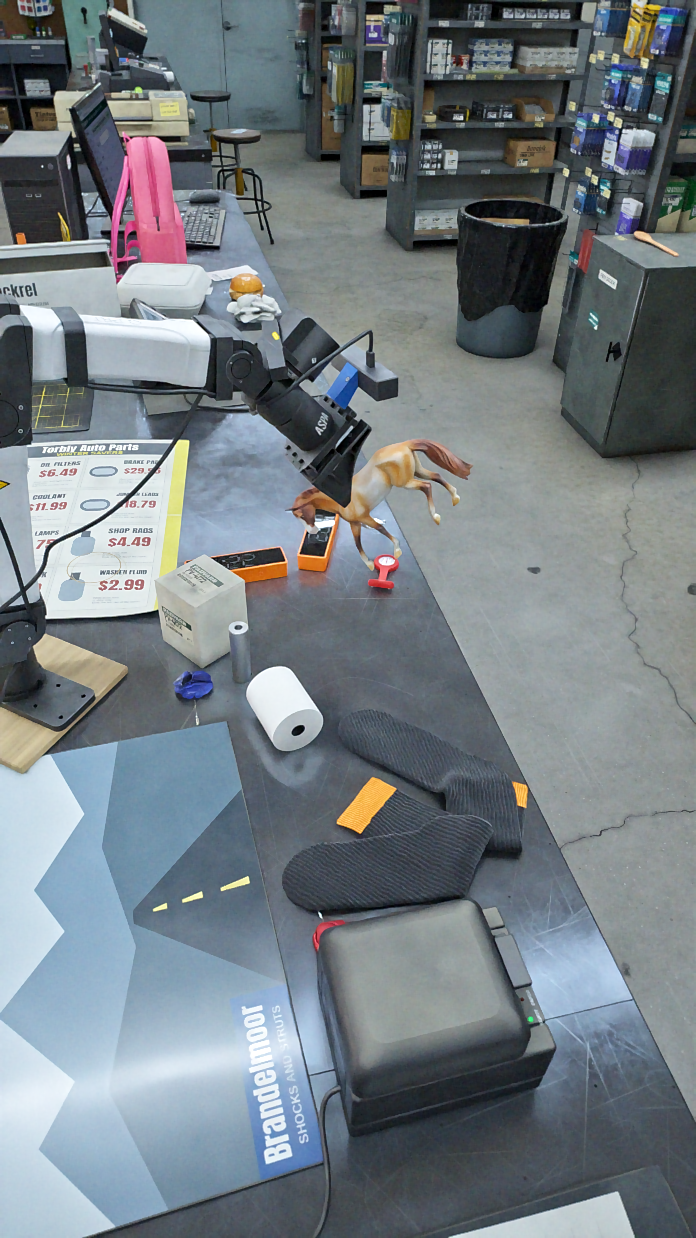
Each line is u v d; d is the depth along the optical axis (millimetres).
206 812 894
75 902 807
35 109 8630
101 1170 632
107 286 1735
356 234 6324
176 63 9060
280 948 778
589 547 3078
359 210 6898
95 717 1002
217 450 1534
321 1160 641
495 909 725
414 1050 597
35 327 753
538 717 2389
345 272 5585
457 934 665
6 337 732
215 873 836
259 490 1426
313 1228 609
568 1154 651
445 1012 616
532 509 3277
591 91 7594
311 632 1136
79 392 1709
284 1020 723
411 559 1277
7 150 2163
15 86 8434
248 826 881
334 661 1091
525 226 3989
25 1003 729
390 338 4666
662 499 3362
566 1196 626
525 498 3341
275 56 9226
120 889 819
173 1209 614
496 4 5427
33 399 1678
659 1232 609
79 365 794
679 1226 613
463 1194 628
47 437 1558
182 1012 727
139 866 840
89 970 754
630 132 3295
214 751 961
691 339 3338
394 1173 638
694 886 1968
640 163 3354
